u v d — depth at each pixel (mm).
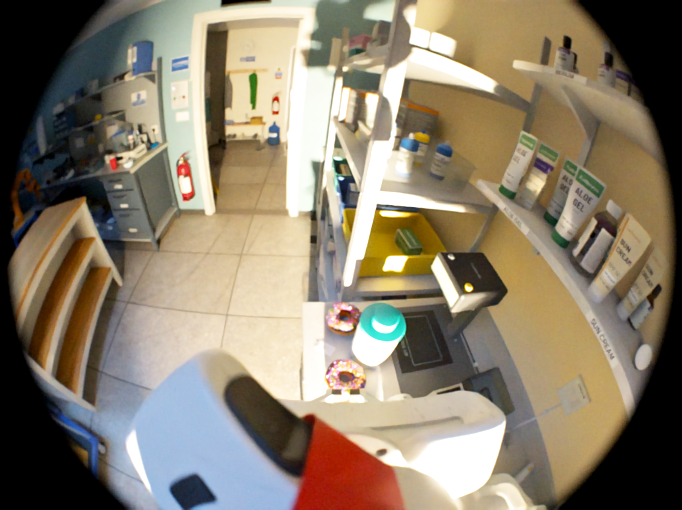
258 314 1634
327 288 1263
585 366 287
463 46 700
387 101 417
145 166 1533
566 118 352
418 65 412
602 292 194
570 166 322
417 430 104
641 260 180
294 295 1825
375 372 570
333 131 1371
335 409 134
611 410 158
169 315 1437
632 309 158
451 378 559
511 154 585
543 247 307
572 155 361
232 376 52
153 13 917
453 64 368
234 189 2961
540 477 245
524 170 380
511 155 586
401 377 558
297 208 2602
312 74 1731
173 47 1254
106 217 1744
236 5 1155
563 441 254
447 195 618
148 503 379
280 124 4542
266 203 2783
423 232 999
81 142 1397
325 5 1310
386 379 556
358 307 733
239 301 1687
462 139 836
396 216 1010
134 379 978
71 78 840
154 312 1413
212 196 2395
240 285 1804
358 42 853
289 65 3750
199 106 1710
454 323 643
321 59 1649
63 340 701
